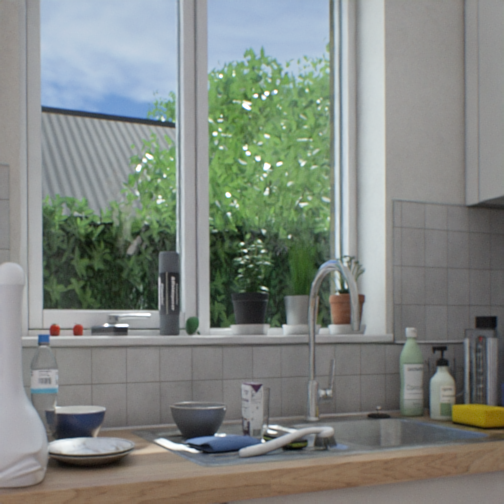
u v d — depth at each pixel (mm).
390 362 1979
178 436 1557
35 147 1740
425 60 2038
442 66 2064
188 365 1729
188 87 1906
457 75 2088
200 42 1903
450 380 1755
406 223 2001
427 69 2041
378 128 2008
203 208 1908
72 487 1001
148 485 1039
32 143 1737
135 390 1673
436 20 2054
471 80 2067
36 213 1742
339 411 1910
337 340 1903
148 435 1530
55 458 1163
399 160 2001
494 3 1977
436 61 2055
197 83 1905
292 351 1849
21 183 1711
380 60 1996
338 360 1908
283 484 1132
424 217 2027
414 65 2022
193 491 1068
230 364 1776
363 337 1938
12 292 1034
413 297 2012
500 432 1537
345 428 1748
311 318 1756
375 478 1206
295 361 1853
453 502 1327
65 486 1009
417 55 2026
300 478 1145
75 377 1615
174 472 1108
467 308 2095
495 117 1977
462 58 2095
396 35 1995
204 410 1475
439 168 2061
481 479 1355
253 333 1819
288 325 1903
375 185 2024
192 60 1911
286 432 1576
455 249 2075
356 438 1759
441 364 1770
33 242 1739
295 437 1302
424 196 2038
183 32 1900
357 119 2109
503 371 1907
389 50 1986
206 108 1911
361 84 2087
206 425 1488
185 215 1904
